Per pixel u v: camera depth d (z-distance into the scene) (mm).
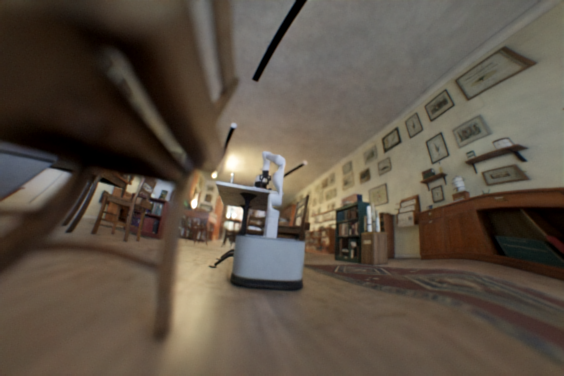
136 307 350
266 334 379
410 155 3519
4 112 90
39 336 276
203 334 318
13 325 307
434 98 2843
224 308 525
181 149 323
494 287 705
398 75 2864
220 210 9631
